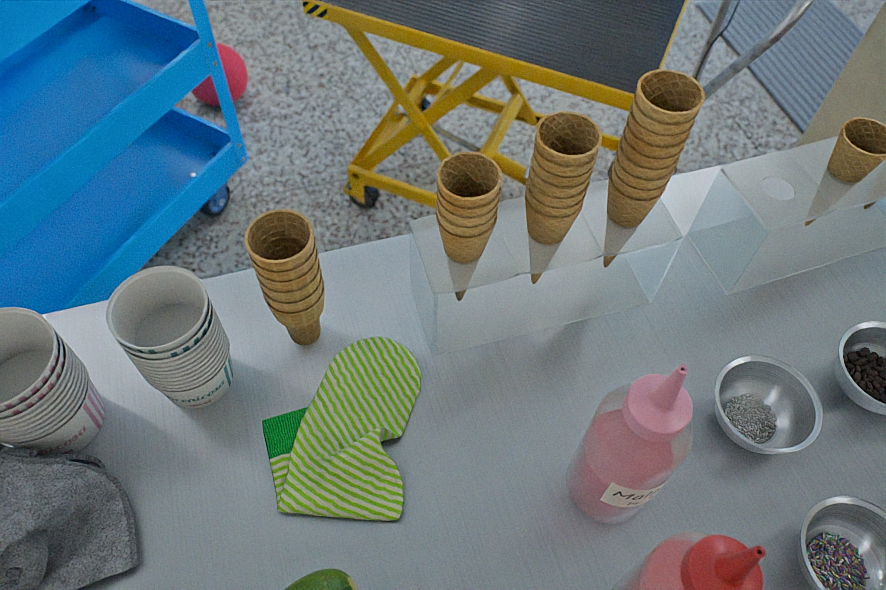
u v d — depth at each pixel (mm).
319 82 2198
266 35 2319
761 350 663
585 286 698
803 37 2409
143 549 543
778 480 592
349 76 2219
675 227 745
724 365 653
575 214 557
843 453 608
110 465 579
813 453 607
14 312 525
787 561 555
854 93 1255
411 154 2037
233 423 603
